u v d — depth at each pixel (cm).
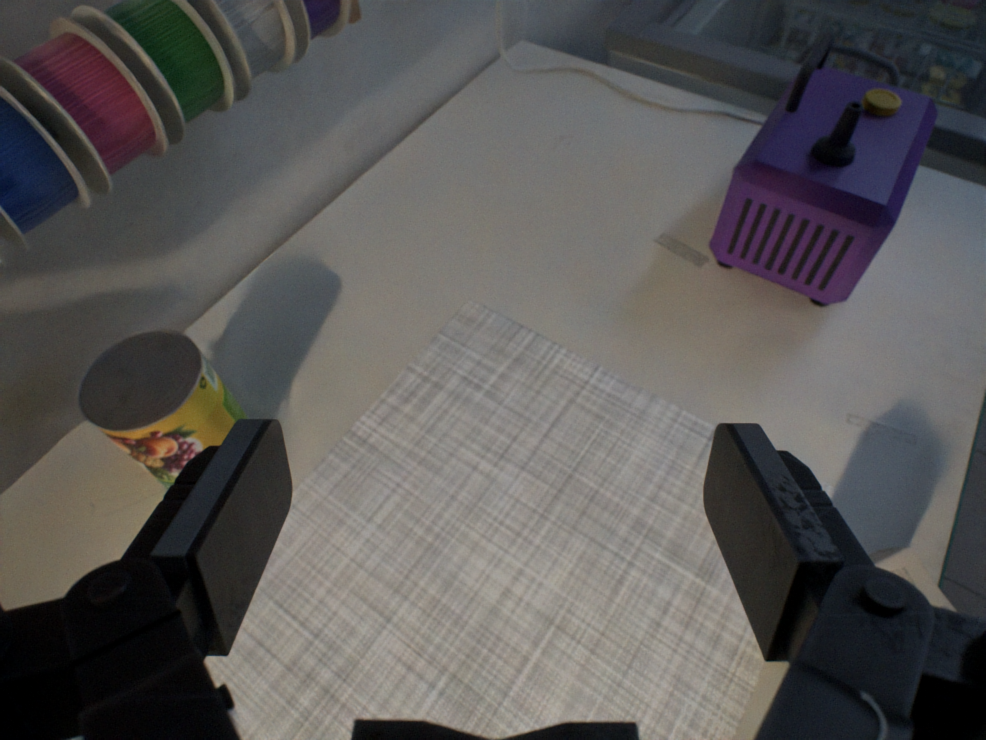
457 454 46.0
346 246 59.0
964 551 128.2
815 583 8.8
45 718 7.9
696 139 66.6
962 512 133.0
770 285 54.5
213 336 53.4
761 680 36.9
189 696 6.3
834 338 51.0
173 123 35.7
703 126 67.9
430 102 71.6
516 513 43.2
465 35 71.6
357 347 52.2
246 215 55.9
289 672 37.9
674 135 67.1
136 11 32.9
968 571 125.8
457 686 37.1
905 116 49.3
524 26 81.5
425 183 63.9
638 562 41.0
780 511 9.6
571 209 61.0
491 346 51.5
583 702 36.4
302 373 50.9
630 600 39.6
